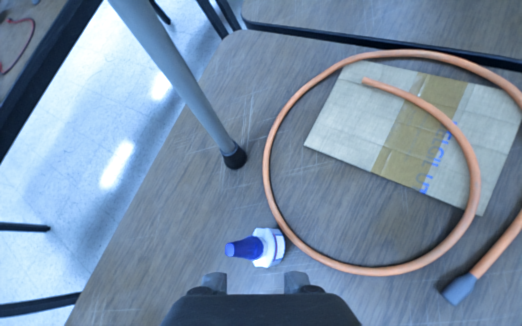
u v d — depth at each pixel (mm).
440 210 227
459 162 229
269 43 361
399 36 292
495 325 190
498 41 251
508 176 216
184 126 372
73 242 1414
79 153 1637
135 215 355
